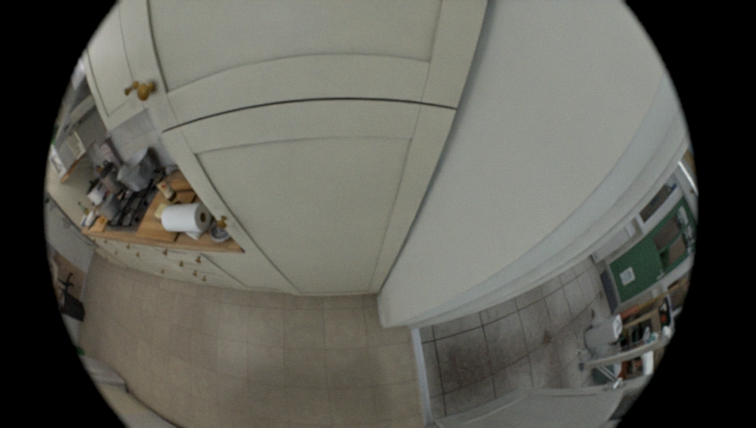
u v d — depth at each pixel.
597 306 1.192
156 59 0.115
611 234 0.150
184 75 0.169
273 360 1.005
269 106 0.257
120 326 0.587
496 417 0.572
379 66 0.233
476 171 0.295
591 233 0.185
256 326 1.138
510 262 0.218
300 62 0.212
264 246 0.626
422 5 0.161
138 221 0.556
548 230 0.157
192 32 0.121
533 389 0.701
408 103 0.285
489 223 0.267
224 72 0.190
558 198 0.143
